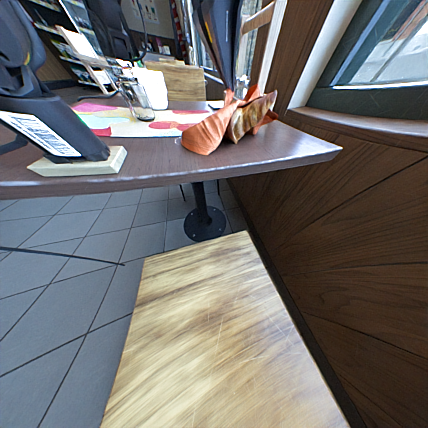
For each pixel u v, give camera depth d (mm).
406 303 273
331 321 433
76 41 1259
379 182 259
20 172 180
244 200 960
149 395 232
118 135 283
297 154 242
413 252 246
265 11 282
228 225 982
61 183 174
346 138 288
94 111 380
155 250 838
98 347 582
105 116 362
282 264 611
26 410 530
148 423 221
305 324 552
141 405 229
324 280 407
